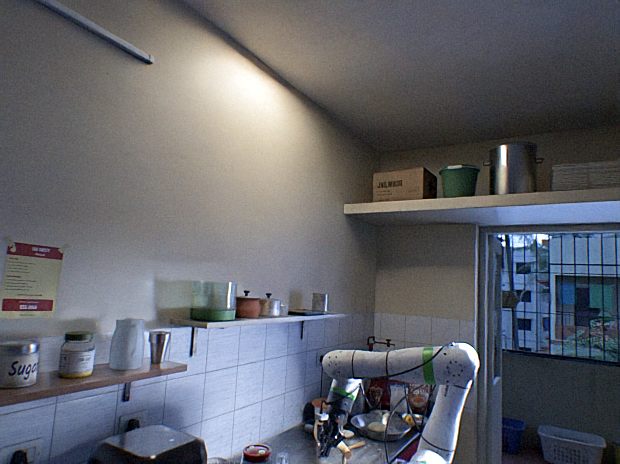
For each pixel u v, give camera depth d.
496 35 1.778
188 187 1.676
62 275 1.252
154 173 1.538
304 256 2.419
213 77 1.803
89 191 1.326
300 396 2.358
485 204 2.382
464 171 2.538
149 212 1.517
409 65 2.053
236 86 1.930
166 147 1.586
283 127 2.250
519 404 4.632
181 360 1.631
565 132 2.753
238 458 1.847
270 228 2.142
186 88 1.673
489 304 3.076
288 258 2.278
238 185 1.934
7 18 1.135
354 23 1.749
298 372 2.343
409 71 2.110
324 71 2.155
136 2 1.480
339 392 1.577
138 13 1.487
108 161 1.383
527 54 1.906
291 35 1.857
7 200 1.131
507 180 2.384
